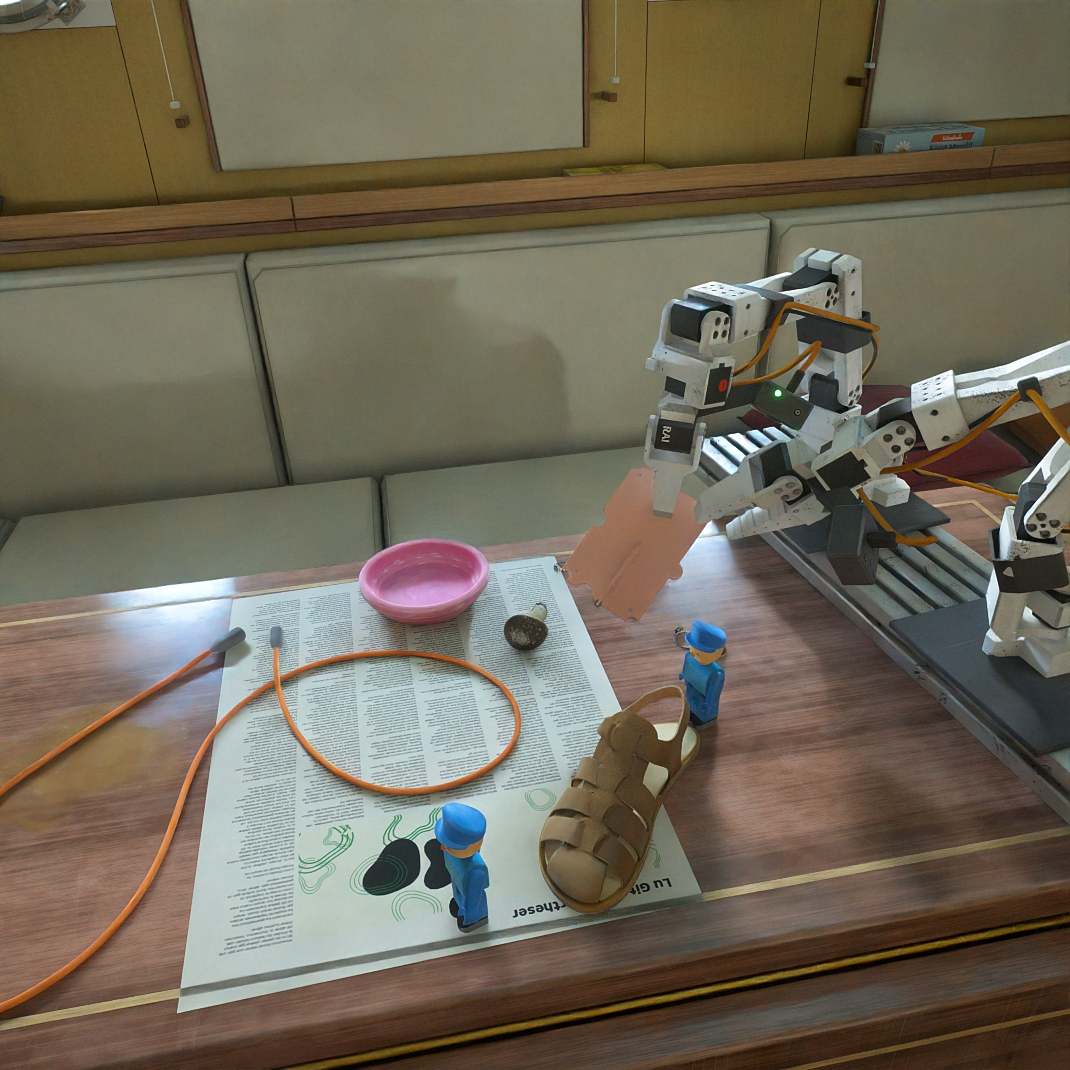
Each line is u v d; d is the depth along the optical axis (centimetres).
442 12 169.1
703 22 178.8
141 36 163.7
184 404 168.7
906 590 78.4
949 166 182.8
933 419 60.6
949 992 55.2
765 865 59.3
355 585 89.7
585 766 62.0
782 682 74.8
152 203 177.7
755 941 54.7
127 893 59.3
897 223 175.8
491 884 58.8
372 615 85.1
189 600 88.5
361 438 178.0
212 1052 50.4
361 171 181.4
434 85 174.9
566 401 181.8
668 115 186.4
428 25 169.7
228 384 168.0
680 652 78.7
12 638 84.2
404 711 73.5
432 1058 53.0
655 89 183.5
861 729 69.8
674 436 69.5
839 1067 56.2
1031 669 68.0
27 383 161.5
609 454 182.8
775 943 54.8
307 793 66.2
